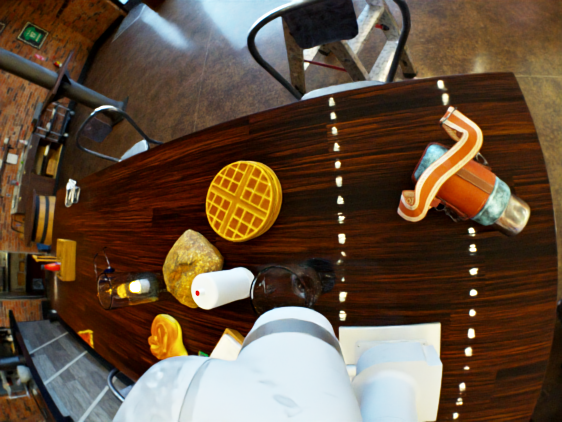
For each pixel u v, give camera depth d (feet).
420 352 0.898
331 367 0.327
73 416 3.599
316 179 1.492
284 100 5.293
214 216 1.650
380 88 1.385
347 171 1.409
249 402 0.240
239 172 1.616
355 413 0.236
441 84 1.201
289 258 1.485
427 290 1.093
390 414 0.592
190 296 1.537
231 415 0.221
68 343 7.746
